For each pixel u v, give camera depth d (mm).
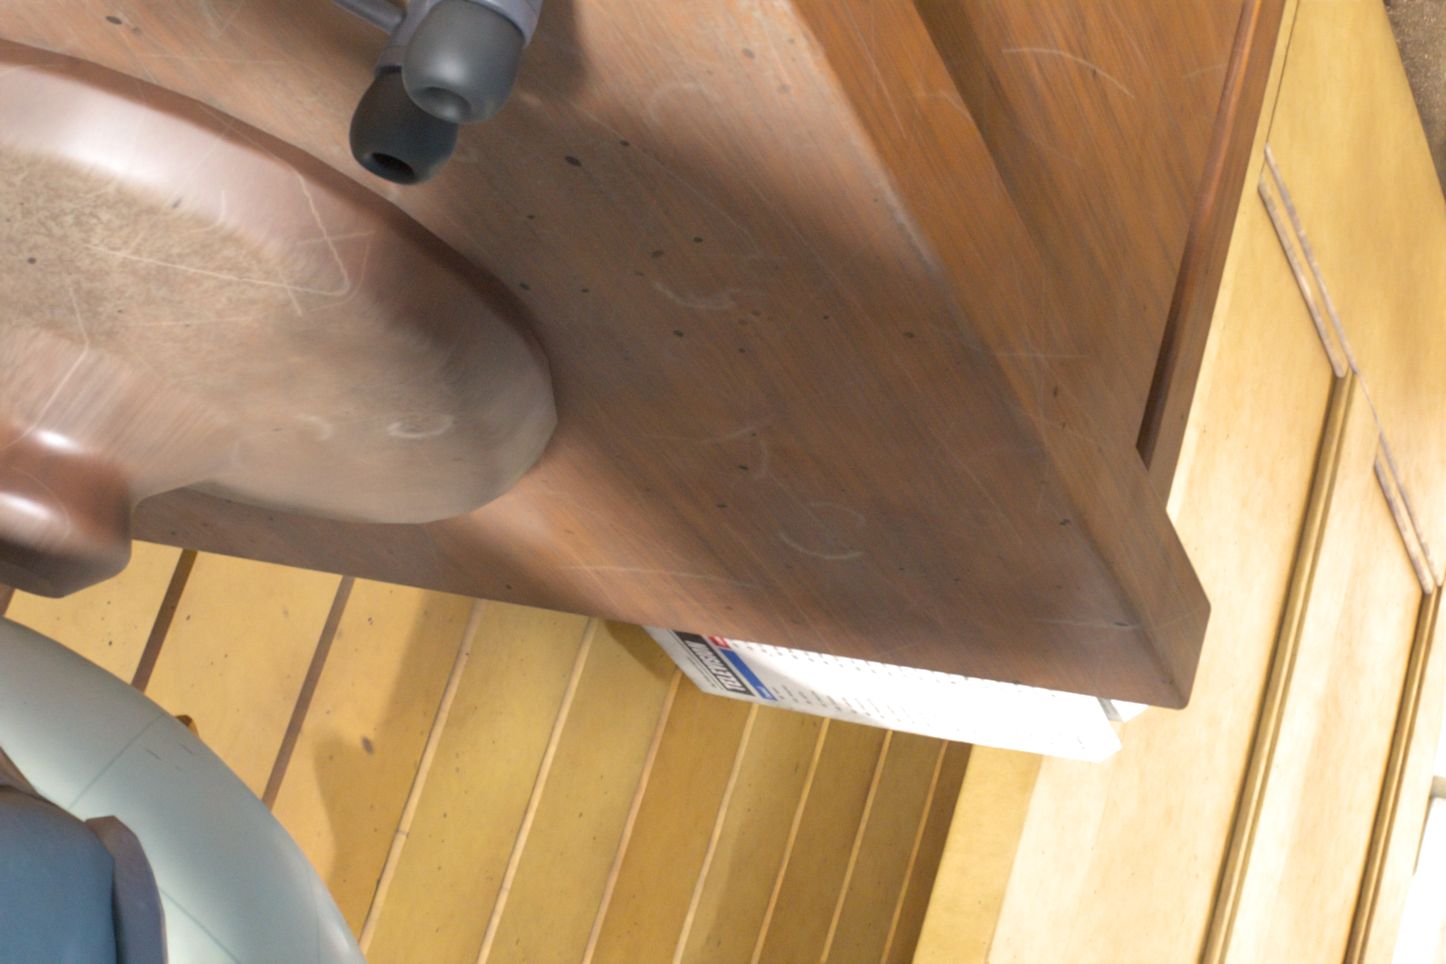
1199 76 431
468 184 315
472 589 491
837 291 313
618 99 282
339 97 302
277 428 359
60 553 351
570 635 1131
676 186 299
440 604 1028
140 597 850
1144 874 1383
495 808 1088
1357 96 1594
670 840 1250
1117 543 380
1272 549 1547
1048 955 1223
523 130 296
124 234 320
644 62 272
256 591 911
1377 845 1876
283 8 285
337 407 352
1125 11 389
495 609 1069
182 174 312
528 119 293
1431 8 1646
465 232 330
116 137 311
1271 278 1491
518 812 1107
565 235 321
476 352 342
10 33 312
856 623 438
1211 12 434
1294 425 1566
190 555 875
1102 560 376
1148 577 398
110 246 323
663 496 405
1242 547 1488
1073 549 373
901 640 440
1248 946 1555
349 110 305
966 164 303
